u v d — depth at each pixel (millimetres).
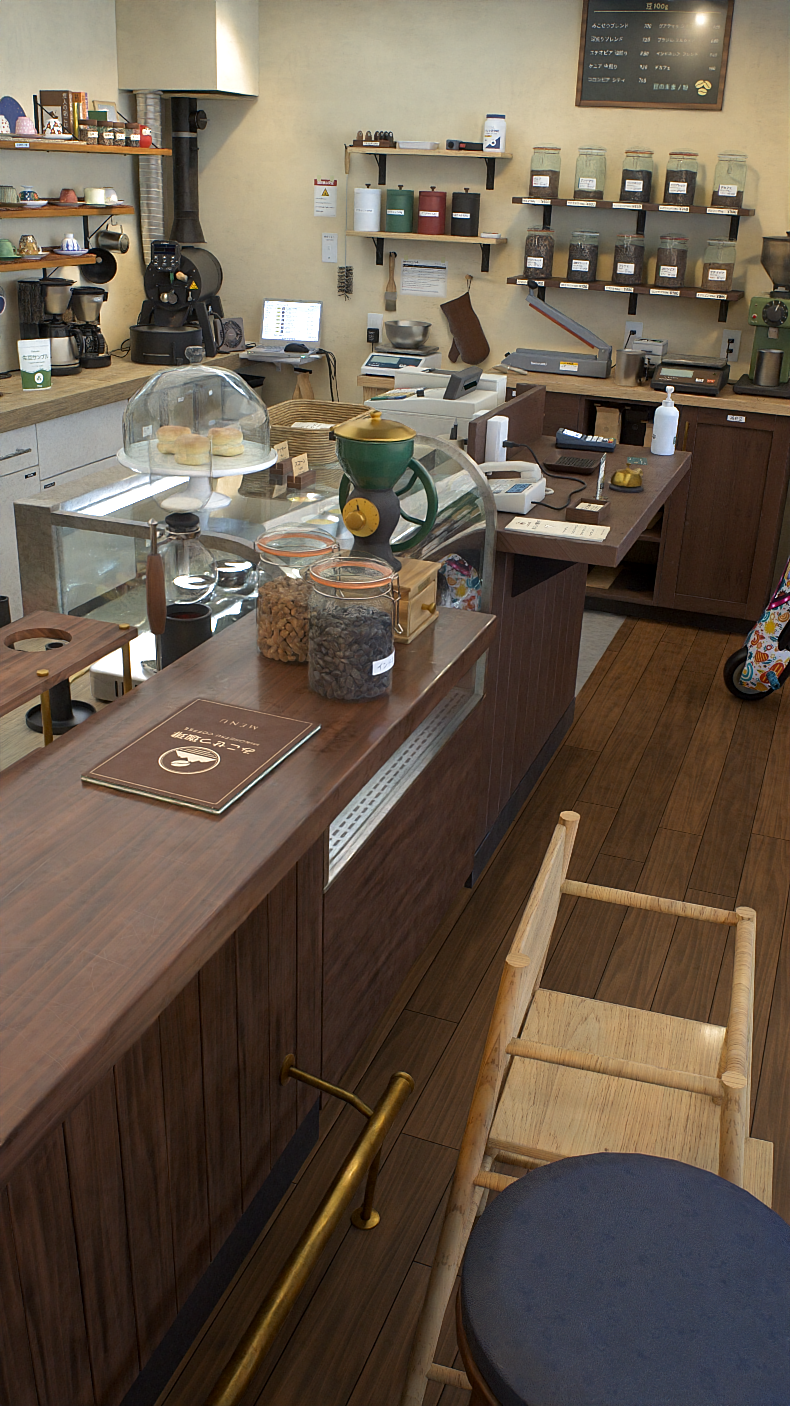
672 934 2800
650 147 4586
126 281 5183
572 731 3813
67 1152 1325
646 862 3094
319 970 2001
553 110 4659
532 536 2562
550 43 4573
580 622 3711
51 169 4579
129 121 4987
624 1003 2557
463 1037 2437
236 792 1147
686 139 4530
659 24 4406
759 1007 2559
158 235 5156
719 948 2754
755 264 4607
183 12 4662
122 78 4848
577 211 4767
